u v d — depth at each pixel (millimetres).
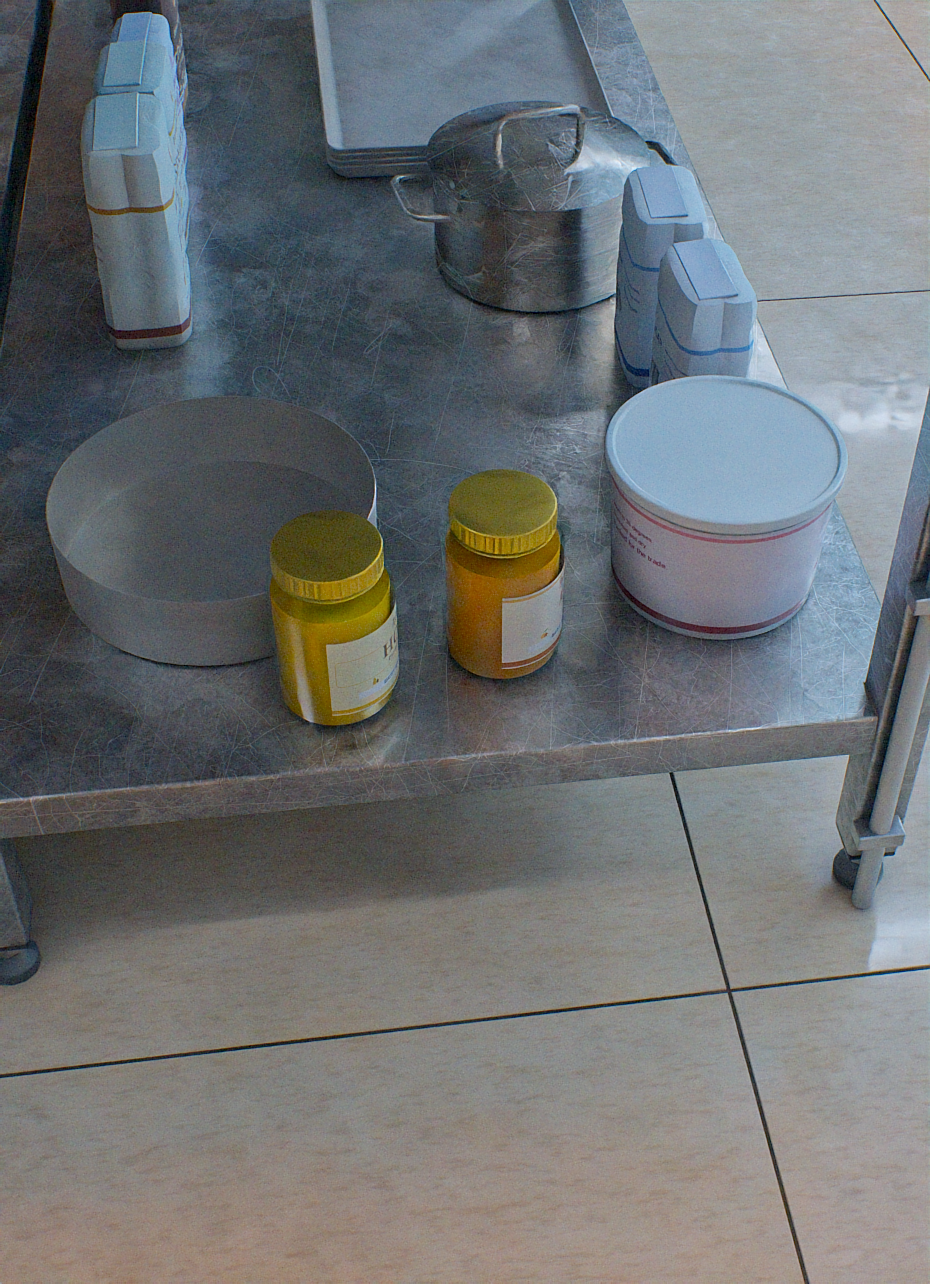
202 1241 1096
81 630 1225
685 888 1319
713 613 1216
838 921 1300
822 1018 1236
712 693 1198
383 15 1952
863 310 1933
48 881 1304
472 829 1355
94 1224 1102
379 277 1585
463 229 1516
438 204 1539
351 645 1105
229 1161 1138
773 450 1212
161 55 1524
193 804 1136
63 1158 1136
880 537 1638
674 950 1276
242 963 1255
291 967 1253
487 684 1198
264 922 1282
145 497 1334
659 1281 1086
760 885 1323
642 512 1181
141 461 1339
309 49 1934
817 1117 1176
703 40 2445
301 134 1785
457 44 1902
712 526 1151
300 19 1992
